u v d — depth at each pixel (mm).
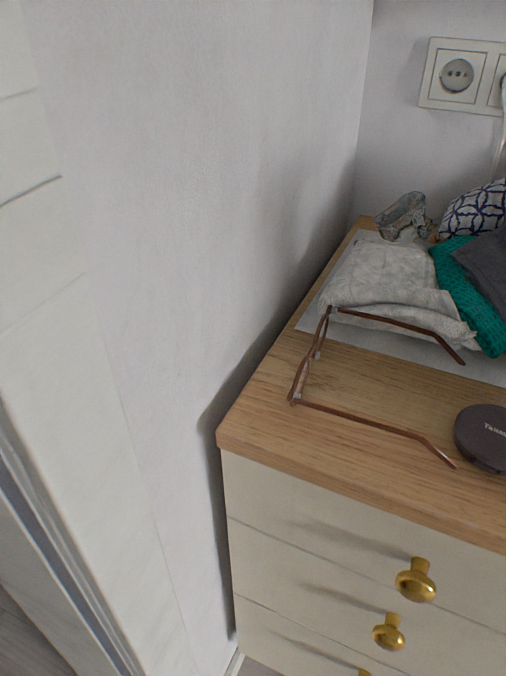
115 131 231
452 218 588
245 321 464
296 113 438
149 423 343
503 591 377
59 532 272
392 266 539
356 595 487
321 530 439
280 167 438
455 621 436
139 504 328
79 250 209
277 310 547
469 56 550
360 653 575
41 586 341
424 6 546
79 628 378
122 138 237
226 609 723
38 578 328
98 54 208
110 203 242
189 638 584
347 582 479
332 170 598
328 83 496
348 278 514
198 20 266
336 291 493
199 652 647
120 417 276
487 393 439
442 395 437
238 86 327
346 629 549
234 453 416
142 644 403
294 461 385
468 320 454
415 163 657
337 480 374
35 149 173
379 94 624
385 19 571
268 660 747
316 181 550
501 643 425
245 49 322
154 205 277
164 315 322
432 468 377
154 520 359
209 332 395
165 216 291
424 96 596
